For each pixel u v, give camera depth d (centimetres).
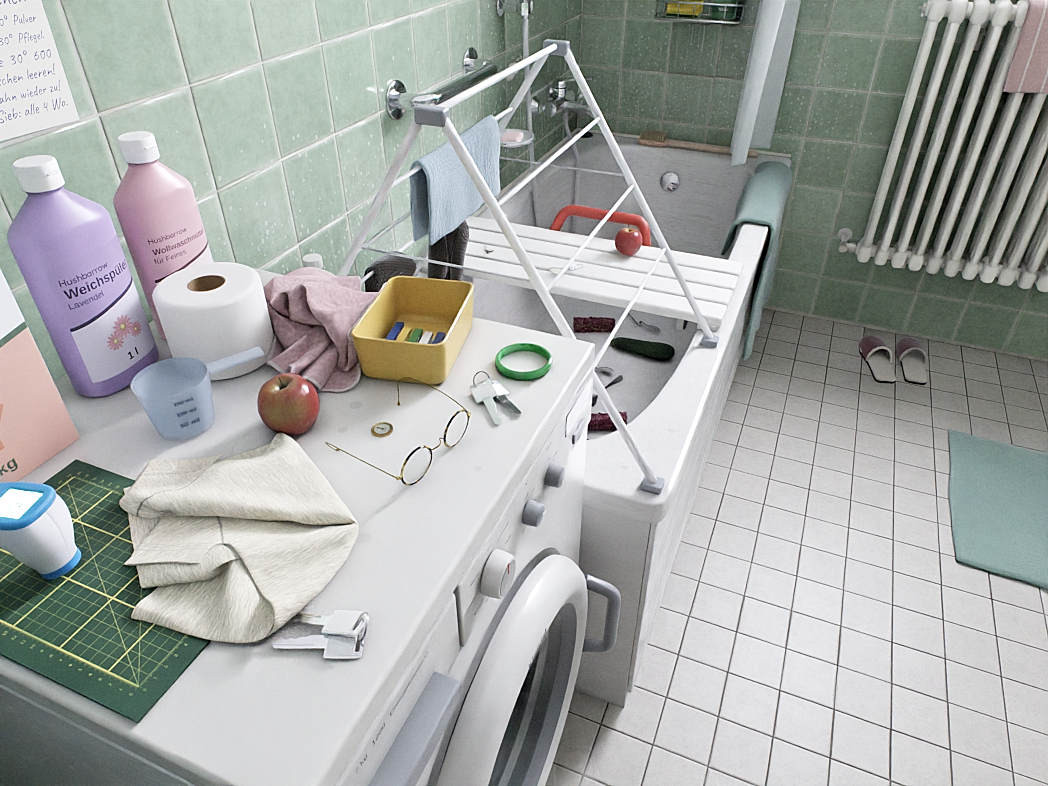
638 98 242.2
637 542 113.5
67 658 54.1
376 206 101.2
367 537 64.2
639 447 118.0
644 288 155.5
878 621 156.5
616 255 167.5
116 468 71.5
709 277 158.7
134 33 91.4
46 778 68.6
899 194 213.0
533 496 79.5
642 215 251.2
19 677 53.3
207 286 84.3
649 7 225.8
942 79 206.3
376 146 145.7
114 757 54.0
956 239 218.2
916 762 132.1
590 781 129.4
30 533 55.6
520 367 85.7
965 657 149.4
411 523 65.6
